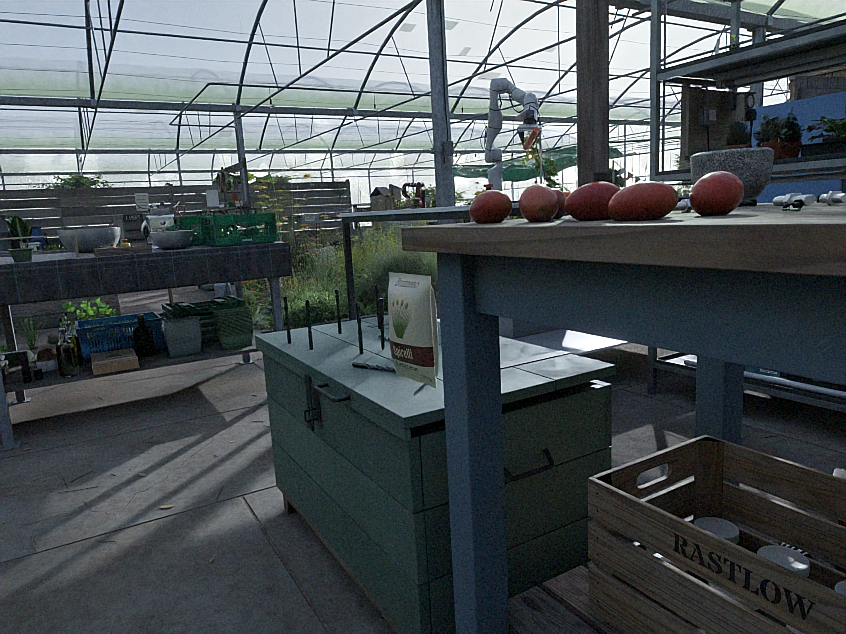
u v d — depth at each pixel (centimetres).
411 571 110.0
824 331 45.8
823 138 224.6
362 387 120.2
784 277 47.9
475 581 92.3
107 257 263.1
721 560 76.2
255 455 233.2
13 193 941.0
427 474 106.3
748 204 96.0
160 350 317.5
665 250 50.2
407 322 116.6
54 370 285.5
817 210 62.8
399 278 122.3
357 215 315.6
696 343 55.6
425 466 105.9
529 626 97.0
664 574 84.5
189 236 298.3
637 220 62.3
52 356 296.5
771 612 71.2
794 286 47.3
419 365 116.9
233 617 138.6
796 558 90.7
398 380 123.7
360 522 129.2
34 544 175.9
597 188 69.6
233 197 760.1
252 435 255.0
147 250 277.6
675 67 245.9
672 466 104.7
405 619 115.4
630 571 90.0
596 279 65.2
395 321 119.9
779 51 224.3
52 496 207.1
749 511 103.6
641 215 61.5
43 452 248.9
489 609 94.5
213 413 287.3
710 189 63.3
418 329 115.1
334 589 146.8
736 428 123.4
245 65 872.1
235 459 230.4
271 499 195.8
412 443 104.1
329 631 132.5
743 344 51.6
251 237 296.0
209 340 330.6
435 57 441.6
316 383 137.7
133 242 1031.2
